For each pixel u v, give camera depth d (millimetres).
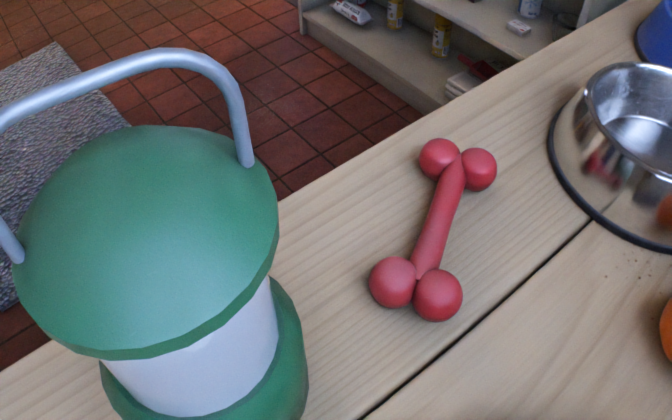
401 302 328
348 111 1734
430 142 401
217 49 1996
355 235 385
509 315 340
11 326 1258
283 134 1674
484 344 328
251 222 183
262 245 182
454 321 339
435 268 338
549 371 314
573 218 389
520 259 367
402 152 437
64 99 143
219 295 169
